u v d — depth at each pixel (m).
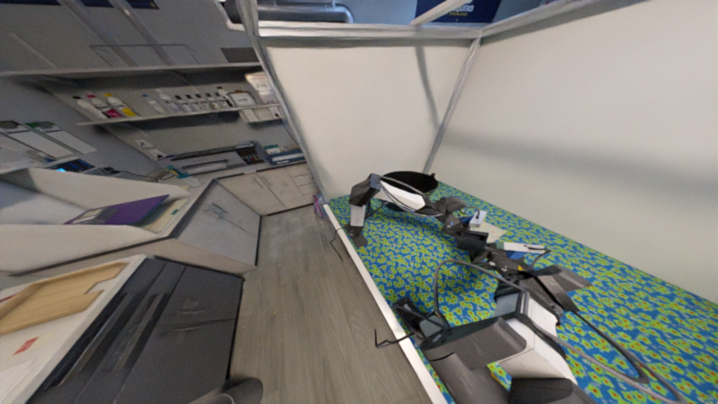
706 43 0.322
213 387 0.752
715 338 0.388
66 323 0.498
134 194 0.957
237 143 1.701
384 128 0.783
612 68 0.417
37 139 0.906
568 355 0.384
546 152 0.599
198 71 1.174
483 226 0.748
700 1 0.311
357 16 1.276
